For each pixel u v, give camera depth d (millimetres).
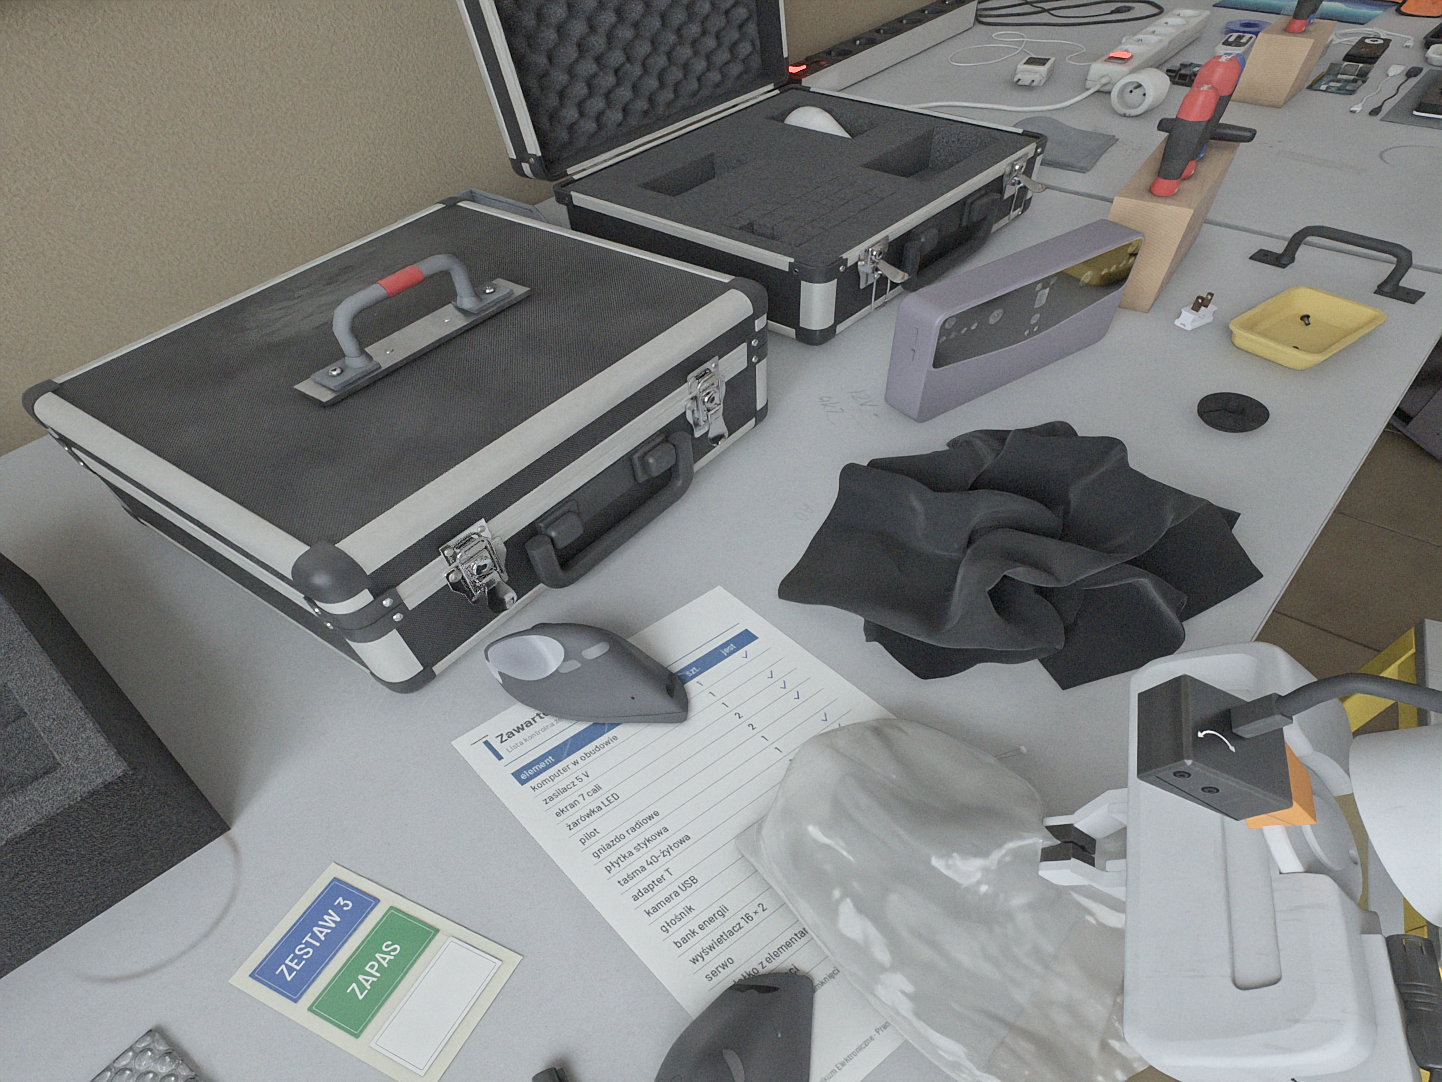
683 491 643
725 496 666
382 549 455
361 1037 414
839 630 572
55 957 448
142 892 470
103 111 705
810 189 836
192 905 464
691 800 493
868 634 558
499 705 544
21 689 450
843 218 790
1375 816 278
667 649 568
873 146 899
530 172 862
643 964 432
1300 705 267
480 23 758
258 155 813
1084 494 599
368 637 483
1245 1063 273
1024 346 715
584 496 570
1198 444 681
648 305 598
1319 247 893
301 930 451
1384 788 280
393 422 521
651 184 875
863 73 1273
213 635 596
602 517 606
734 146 917
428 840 484
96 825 422
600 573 618
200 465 502
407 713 543
